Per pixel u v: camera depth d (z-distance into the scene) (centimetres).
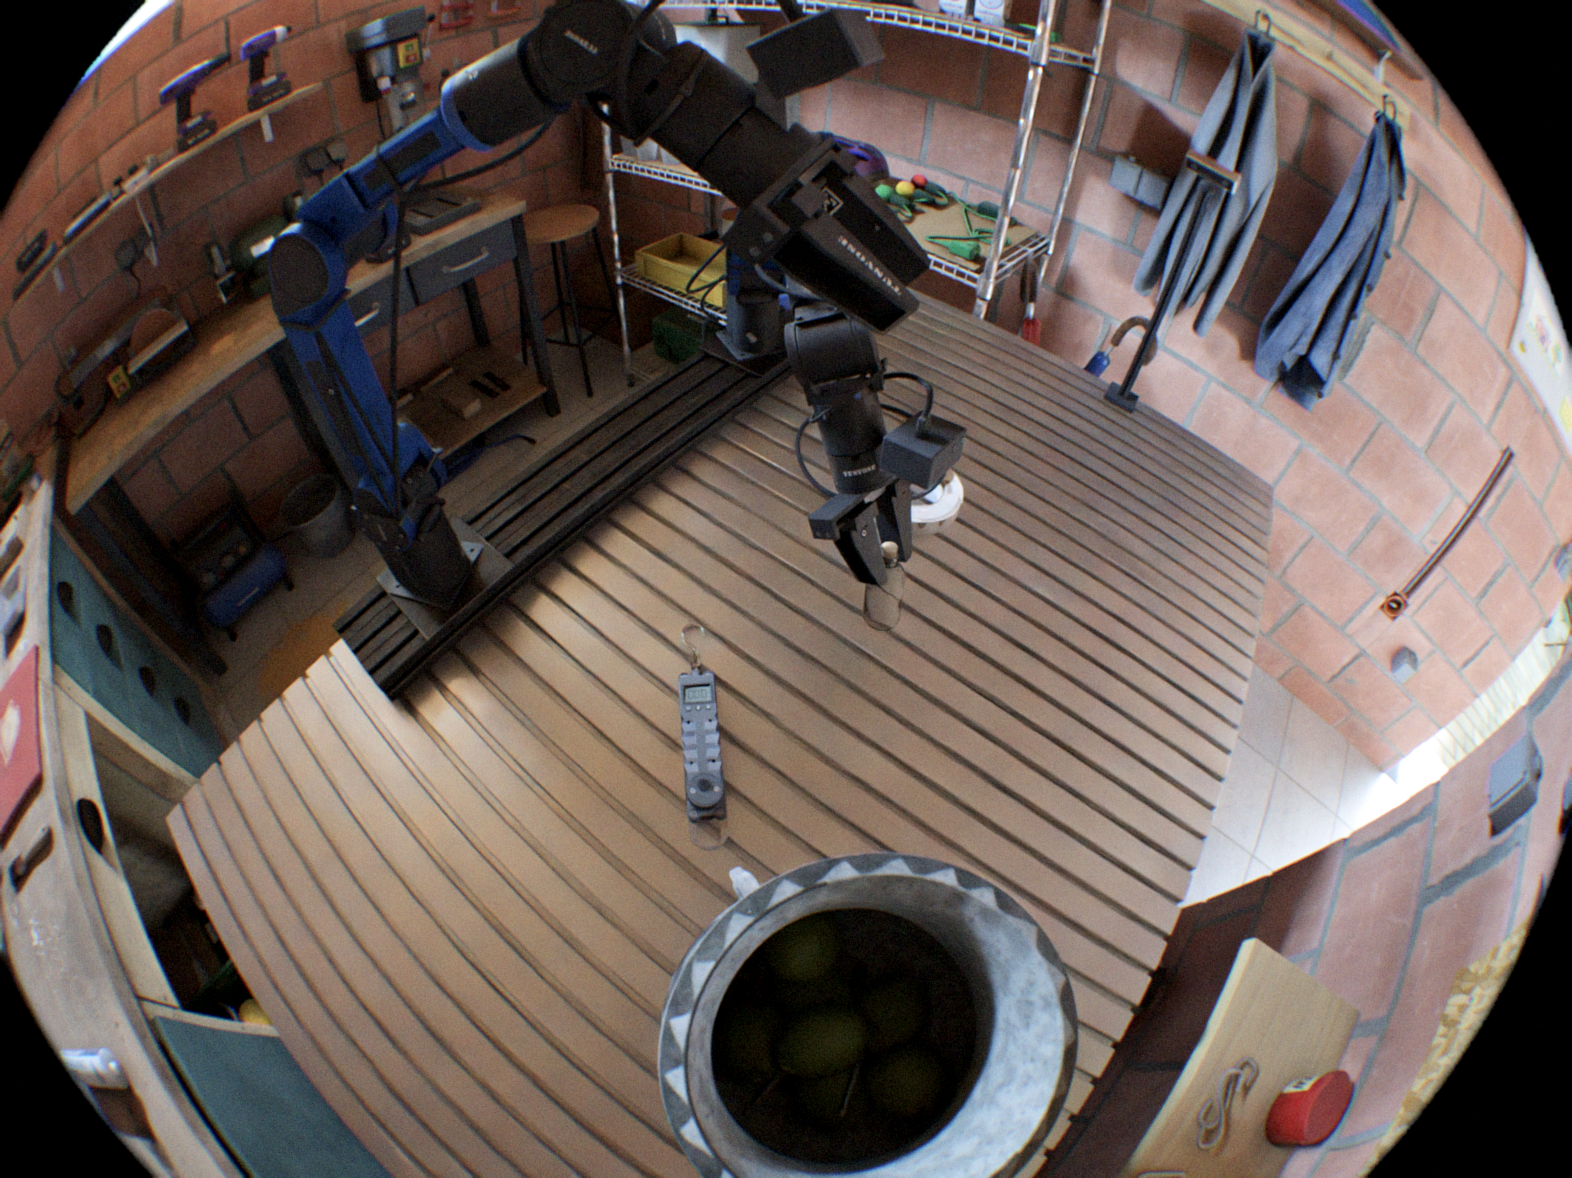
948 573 75.6
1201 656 69.3
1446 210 48.2
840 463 54.6
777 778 61.2
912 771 61.6
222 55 65.8
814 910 29.5
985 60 110.6
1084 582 75.6
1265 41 56.8
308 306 34.4
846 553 58.4
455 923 49.4
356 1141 47.8
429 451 57.5
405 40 99.5
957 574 76.2
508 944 48.9
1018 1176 35.9
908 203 128.4
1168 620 72.5
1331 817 128.3
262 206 119.8
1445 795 40.2
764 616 71.1
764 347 92.3
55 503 99.5
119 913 40.6
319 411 137.3
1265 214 90.5
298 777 55.9
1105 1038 44.5
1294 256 91.3
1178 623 72.3
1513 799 22.6
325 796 55.1
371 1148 33.7
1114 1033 43.8
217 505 159.1
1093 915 51.3
